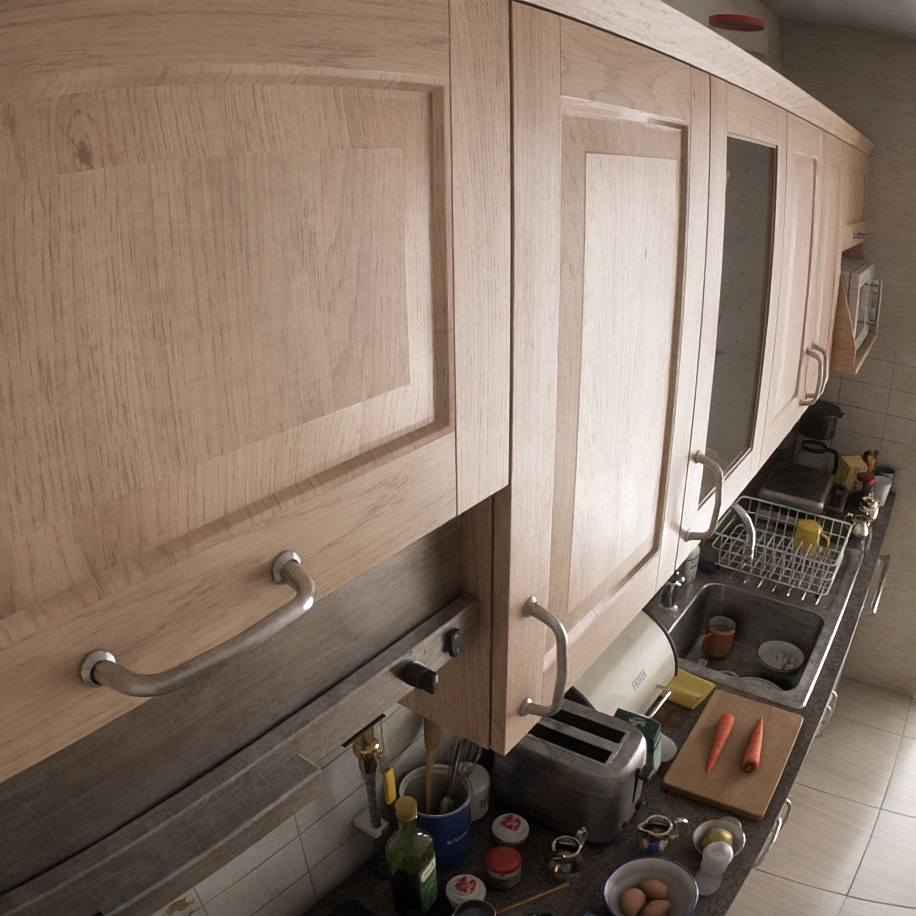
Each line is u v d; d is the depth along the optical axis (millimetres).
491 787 1349
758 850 1142
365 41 373
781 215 1178
